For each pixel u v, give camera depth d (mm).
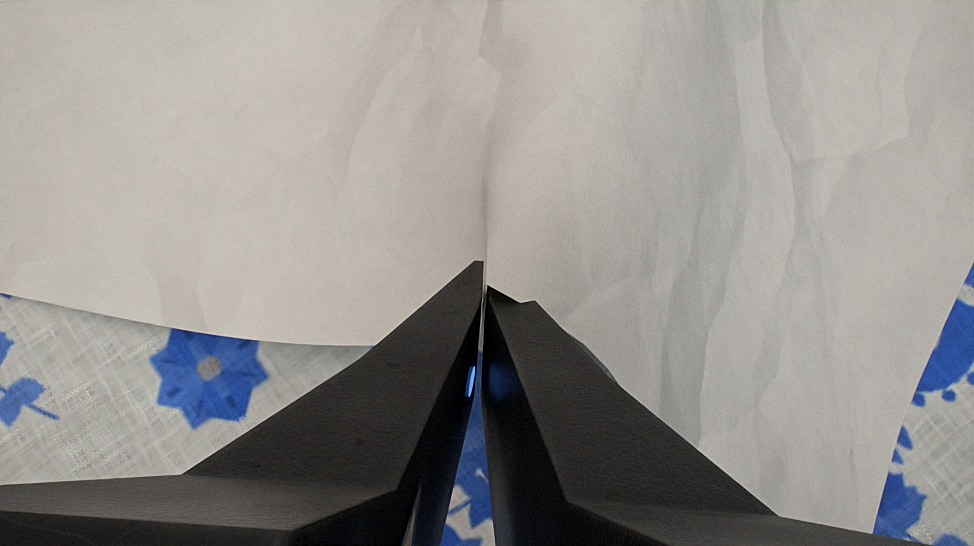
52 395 196
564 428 57
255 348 199
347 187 164
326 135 182
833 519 175
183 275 188
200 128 207
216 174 199
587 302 92
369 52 186
